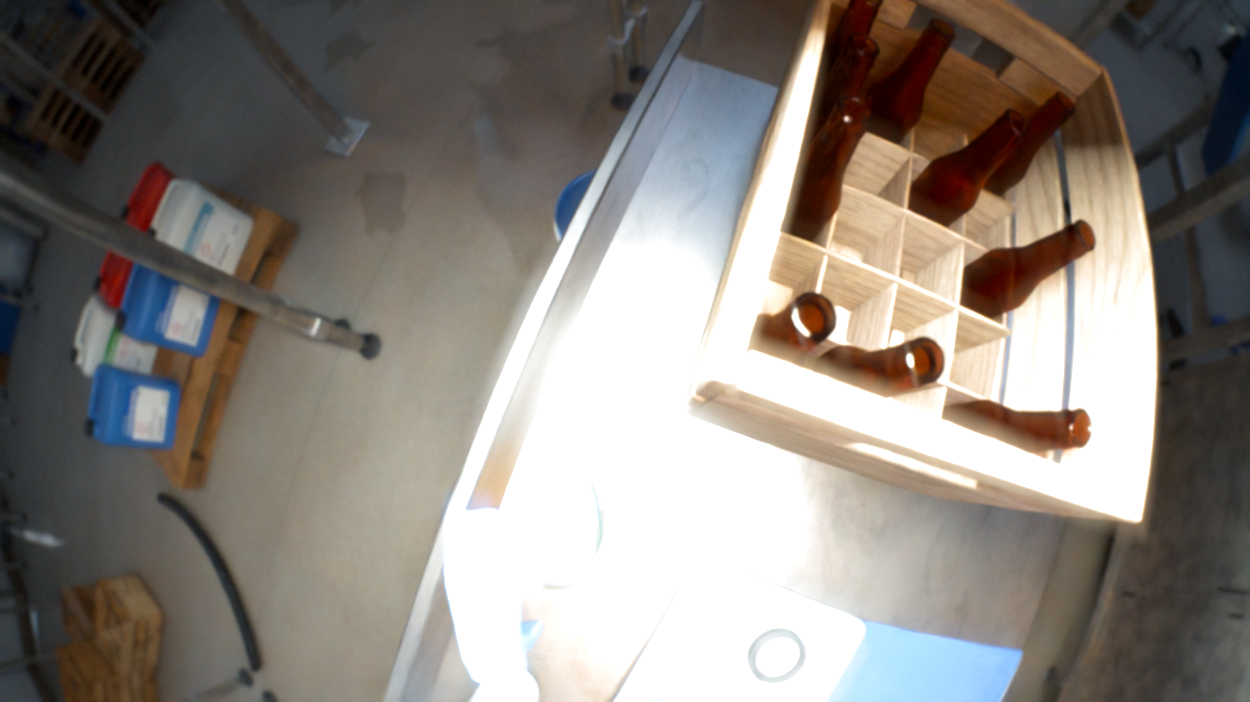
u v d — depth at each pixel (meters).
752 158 0.505
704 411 0.331
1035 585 0.384
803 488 0.425
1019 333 0.334
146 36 1.896
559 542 0.263
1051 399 0.270
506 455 0.391
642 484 0.430
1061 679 0.978
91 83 1.691
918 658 0.374
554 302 0.371
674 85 0.470
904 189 0.385
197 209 1.070
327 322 1.108
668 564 0.412
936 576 0.397
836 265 0.375
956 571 0.397
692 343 0.459
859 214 0.405
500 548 0.177
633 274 0.476
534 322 0.363
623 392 0.450
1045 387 0.281
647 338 0.461
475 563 0.166
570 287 0.399
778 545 0.413
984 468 0.171
